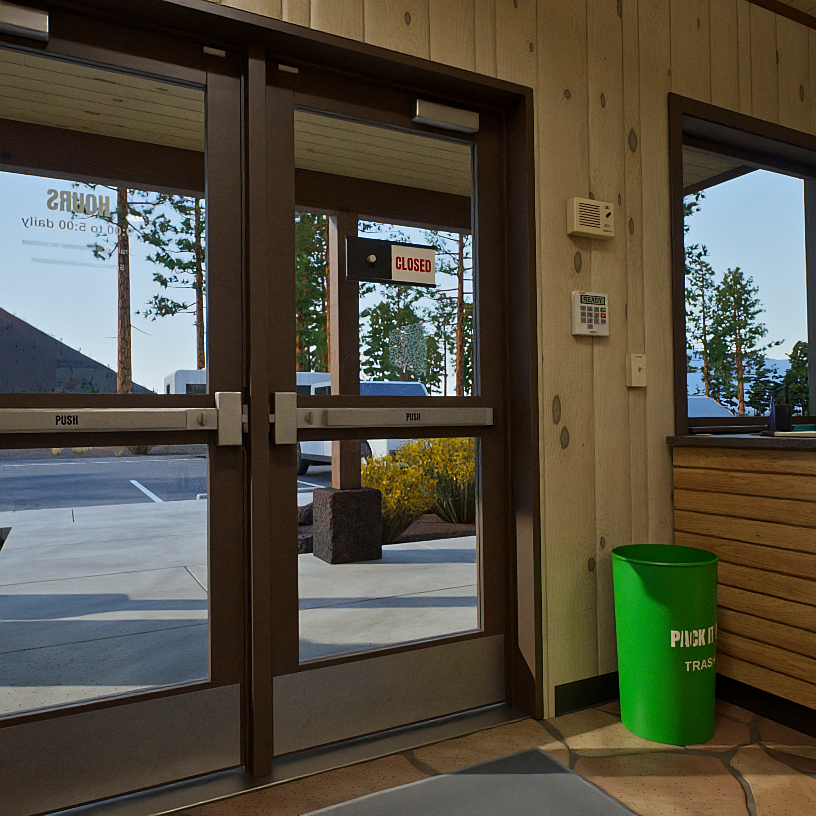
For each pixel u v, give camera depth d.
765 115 2.810
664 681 2.027
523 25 2.240
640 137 2.479
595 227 2.303
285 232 1.995
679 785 1.801
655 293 2.491
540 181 2.258
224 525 1.893
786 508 2.092
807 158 3.027
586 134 2.354
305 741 1.984
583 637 2.293
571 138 2.323
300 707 1.980
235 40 1.896
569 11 2.333
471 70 2.140
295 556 1.985
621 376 2.402
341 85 2.089
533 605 2.207
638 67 2.485
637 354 2.402
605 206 2.326
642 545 2.326
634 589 2.076
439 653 2.198
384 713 2.103
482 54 2.161
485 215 2.324
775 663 2.125
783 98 2.868
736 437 2.211
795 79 2.909
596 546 2.334
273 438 1.929
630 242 2.439
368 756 1.970
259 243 1.897
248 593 1.904
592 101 2.371
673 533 2.503
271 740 1.939
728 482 2.274
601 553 2.340
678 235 2.530
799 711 2.097
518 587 2.279
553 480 2.251
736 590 2.248
